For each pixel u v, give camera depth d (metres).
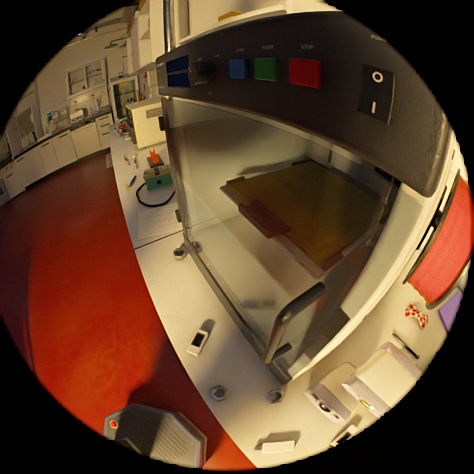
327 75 0.080
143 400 0.907
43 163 3.247
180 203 0.467
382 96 0.058
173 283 0.522
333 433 0.217
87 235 2.039
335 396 0.248
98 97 3.742
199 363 0.369
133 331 1.280
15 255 1.785
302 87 0.098
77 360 1.035
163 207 0.762
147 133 1.211
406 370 0.125
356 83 0.069
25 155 2.853
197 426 0.803
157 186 0.856
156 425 0.635
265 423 0.264
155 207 0.767
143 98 3.376
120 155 1.228
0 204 2.878
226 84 0.156
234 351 0.389
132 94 4.073
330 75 0.079
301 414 0.269
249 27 0.101
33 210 2.565
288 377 0.282
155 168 0.826
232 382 0.337
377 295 0.114
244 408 0.293
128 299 1.478
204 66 0.156
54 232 2.103
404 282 0.219
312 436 0.224
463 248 0.123
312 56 0.080
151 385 0.995
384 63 0.050
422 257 0.172
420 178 0.062
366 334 0.376
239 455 0.641
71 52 2.625
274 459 0.194
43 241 1.982
